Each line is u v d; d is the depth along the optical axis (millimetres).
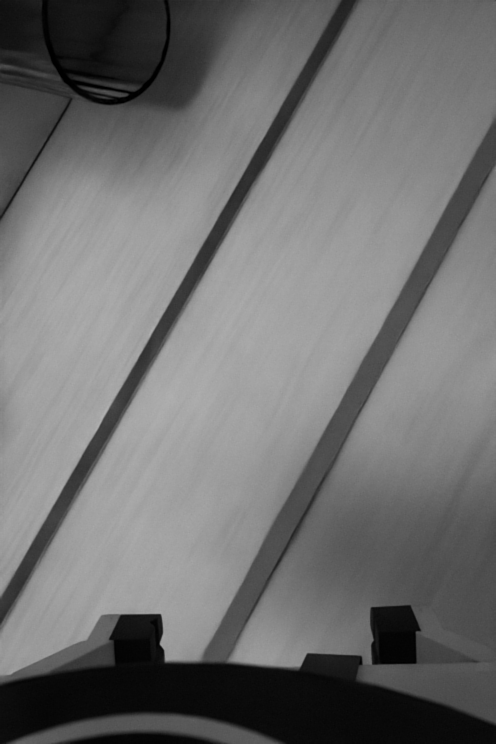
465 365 256
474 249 270
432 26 318
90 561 310
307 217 316
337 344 286
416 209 289
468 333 260
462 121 293
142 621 185
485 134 285
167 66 404
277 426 286
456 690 129
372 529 252
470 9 311
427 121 302
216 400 306
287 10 370
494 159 278
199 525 289
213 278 331
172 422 314
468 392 252
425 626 174
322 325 292
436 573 237
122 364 341
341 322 288
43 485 339
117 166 395
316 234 310
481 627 224
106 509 315
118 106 414
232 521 282
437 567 237
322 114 333
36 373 369
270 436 286
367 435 266
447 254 275
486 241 269
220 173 353
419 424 257
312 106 338
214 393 308
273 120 347
